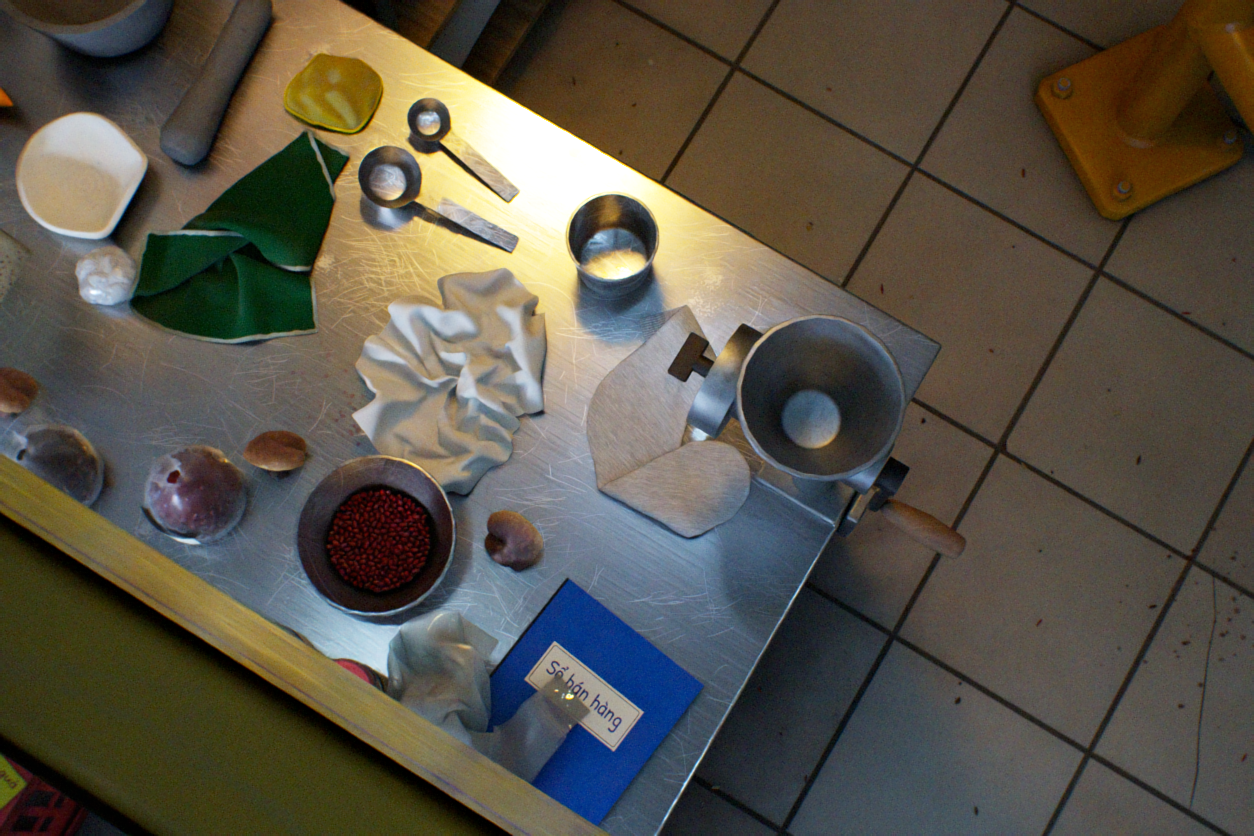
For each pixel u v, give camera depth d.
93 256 1.566
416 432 1.561
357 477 1.529
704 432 1.423
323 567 1.516
